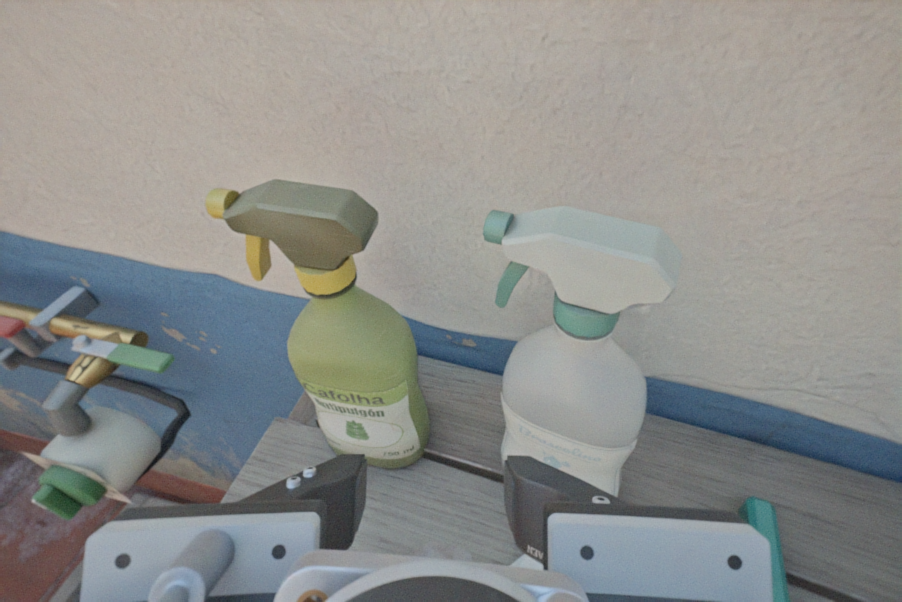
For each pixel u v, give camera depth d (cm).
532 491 15.9
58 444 57.3
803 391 38.1
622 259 22.4
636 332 39.4
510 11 26.4
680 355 39.6
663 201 30.9
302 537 10.9
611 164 30.3
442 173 34.7
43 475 57.0
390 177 36.5
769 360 37.1
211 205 27.9
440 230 38.5
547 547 11.5
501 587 8.4
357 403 35.6
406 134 33.5
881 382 35.4
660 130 28.1
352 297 31.4
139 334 59.4
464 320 45.4
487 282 40.9
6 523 127.9
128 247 54.8
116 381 81.1
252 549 10.9
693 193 30.0
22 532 126.1
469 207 36.0
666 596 11.1
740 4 23.5
